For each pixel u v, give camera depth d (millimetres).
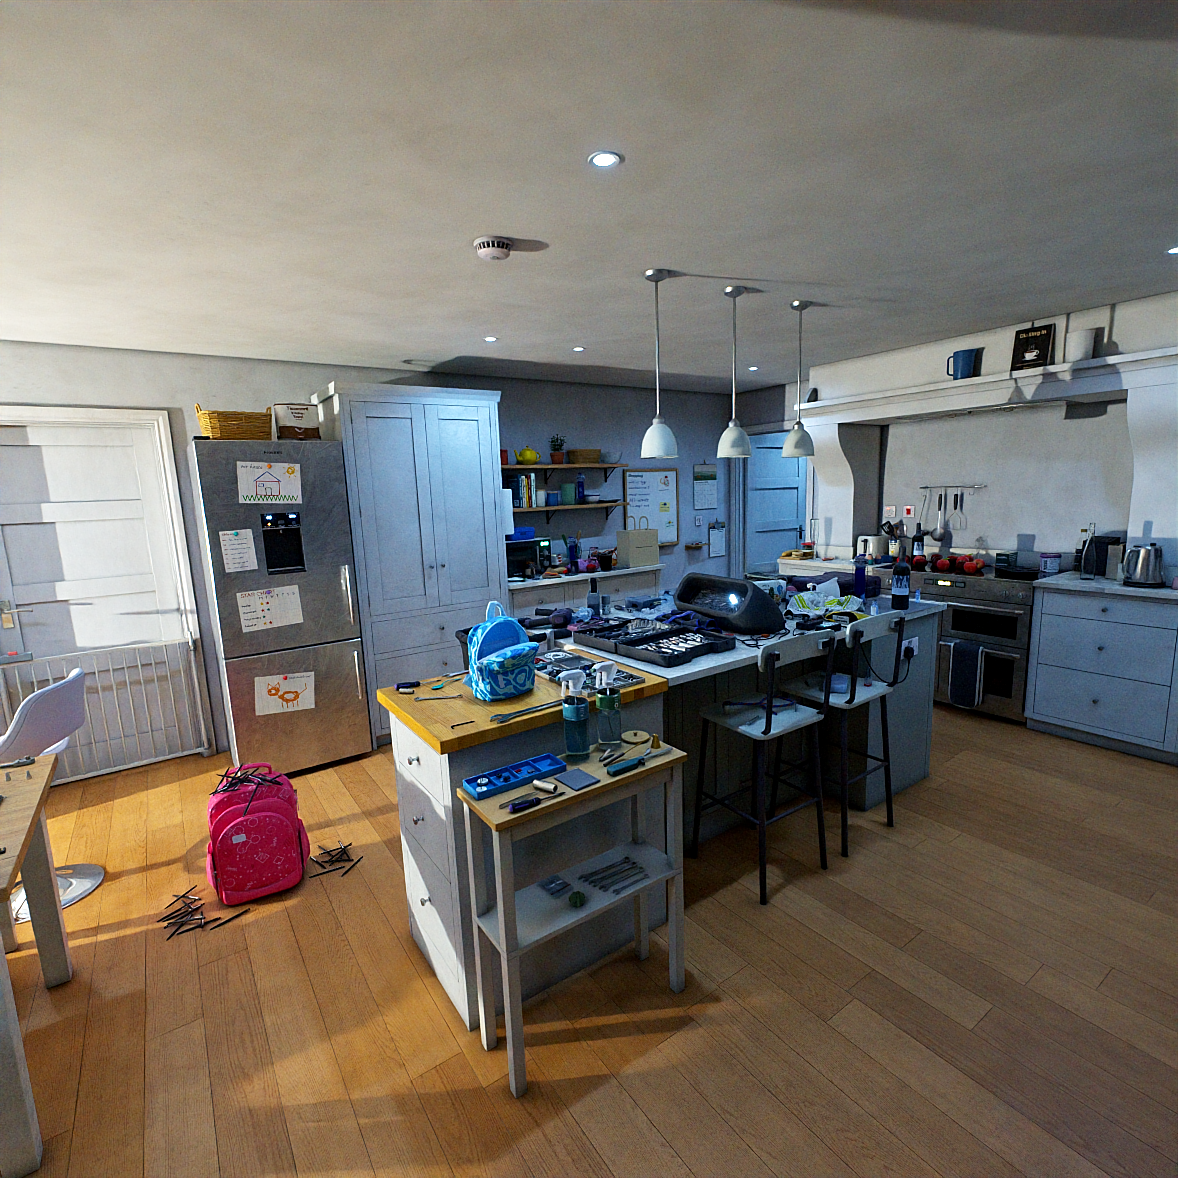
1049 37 1241
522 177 1717
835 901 2323
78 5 1071
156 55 1197
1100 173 1822
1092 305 3292
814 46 1242
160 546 3685
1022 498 4173
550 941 1953
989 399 3745
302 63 1234
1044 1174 1396
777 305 3066
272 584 3341
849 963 2024
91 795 3405
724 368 4702
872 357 4382
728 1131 1514
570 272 2486
